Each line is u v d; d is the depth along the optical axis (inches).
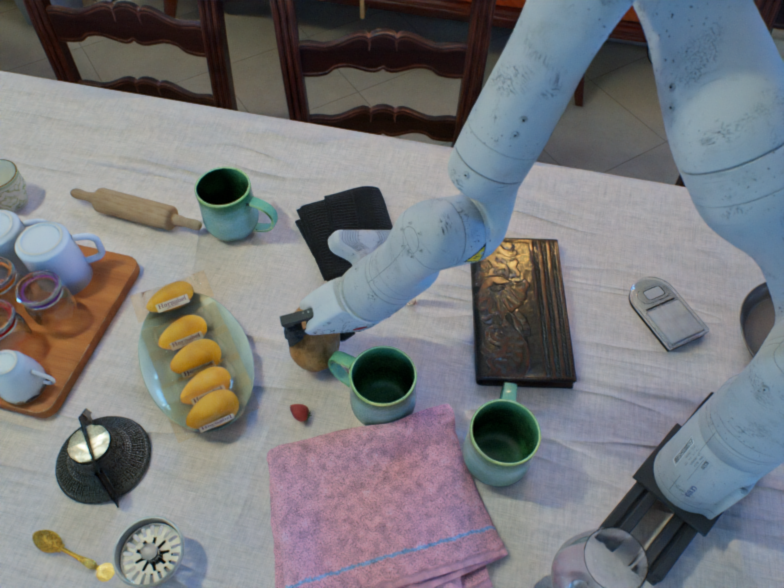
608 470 33.85
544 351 36.70
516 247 40.86
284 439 34.60
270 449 33.01
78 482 32.45
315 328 32.21
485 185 22.27
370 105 95.02
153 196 44.15
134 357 37.26
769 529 32.26
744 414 24.34
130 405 35.60
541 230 42.65
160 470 33.59
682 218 42.75
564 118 93.89
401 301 28.66
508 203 23.55
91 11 56.32
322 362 35.40
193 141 46.50
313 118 59.40
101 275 39.43
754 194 18.98
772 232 19.73
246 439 34.58
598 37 17.97
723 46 18.36
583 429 35.10
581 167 88.40
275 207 43.70
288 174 45.09
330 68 55.81
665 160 89.33
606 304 39.63
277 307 39.27
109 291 38.78
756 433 24.47
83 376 36.55
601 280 40.63
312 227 41.75
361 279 28.94
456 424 35.18
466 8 86.01
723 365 37.37
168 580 30.63
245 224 40.73
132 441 33.70
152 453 34.09
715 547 31.75
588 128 92.76
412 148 45.65
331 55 54.91
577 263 41.34
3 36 103.28
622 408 35.81
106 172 45.33
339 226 41.66
